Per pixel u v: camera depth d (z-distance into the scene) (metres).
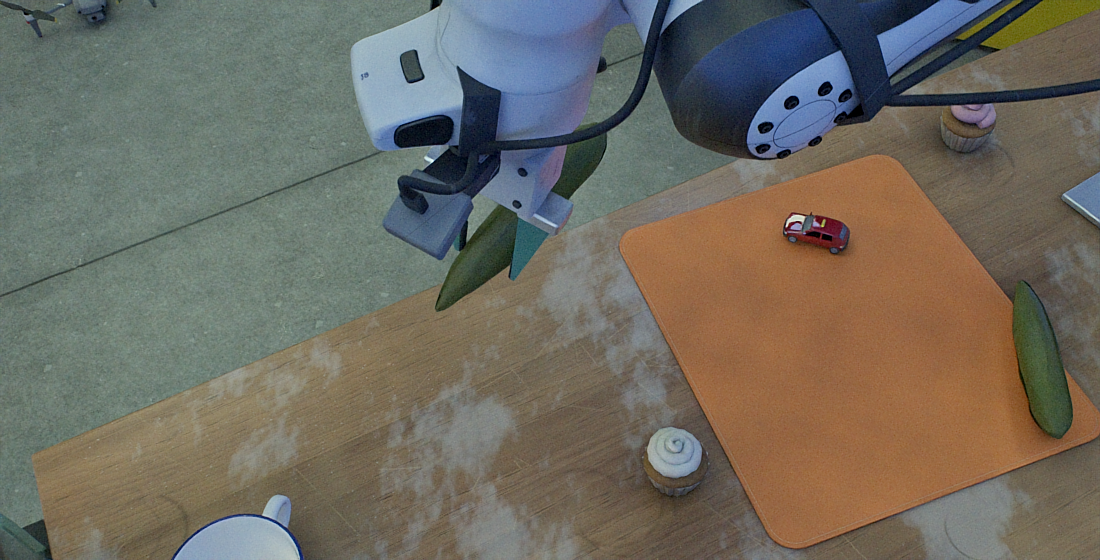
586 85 0.551
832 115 0.476
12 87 2.657
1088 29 1.233
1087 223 1.053
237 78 2.633
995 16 2.455
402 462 0.927
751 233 1.064
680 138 2.421
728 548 0.862
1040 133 1.133
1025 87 1.179
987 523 0.863
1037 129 1.137
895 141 1.137
